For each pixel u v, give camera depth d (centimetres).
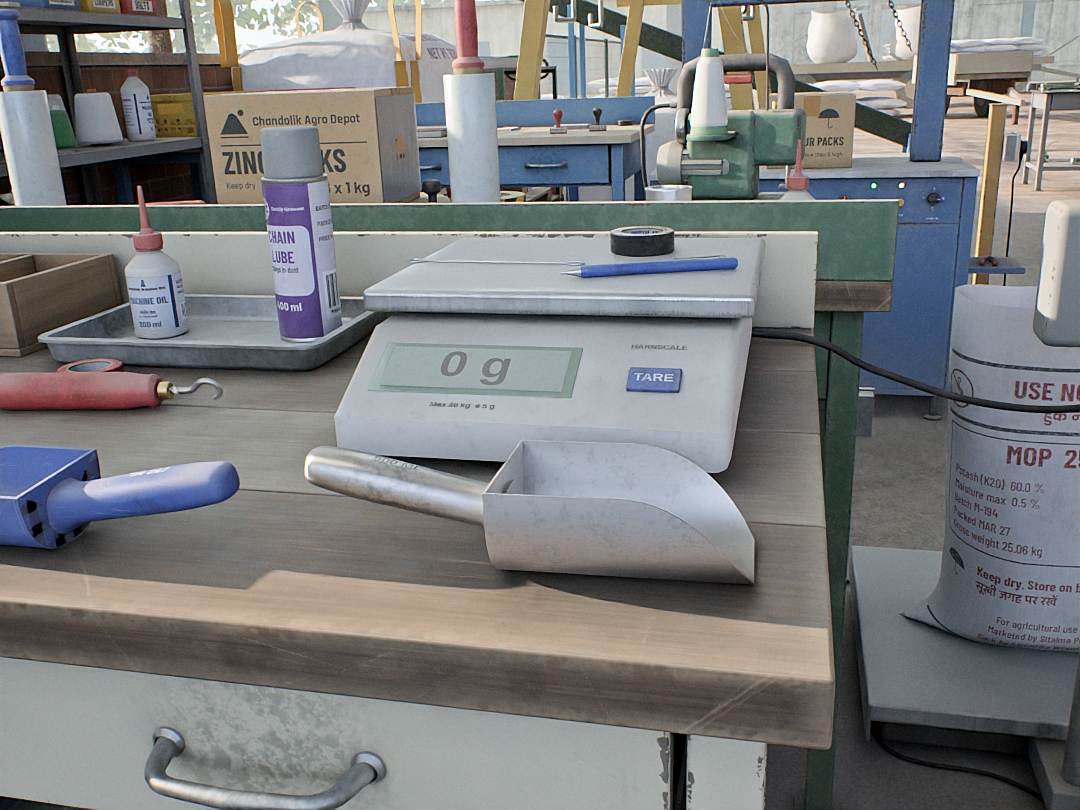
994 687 171.1
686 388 68.7
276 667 53.2
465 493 56.8
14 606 56.1
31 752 63.7
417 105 393.3
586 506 51.6
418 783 57.2
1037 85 873.1
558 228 134.0
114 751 62.0
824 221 125.9
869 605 198.1
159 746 59.1
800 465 70.2
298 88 421.3
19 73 159.4
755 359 95.6
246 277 118.7
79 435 81.8
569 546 52.8
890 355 323.3
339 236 114.4
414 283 80.1
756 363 94.3
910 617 191.7
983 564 176.4
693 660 47.7
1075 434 166.4
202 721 59.5
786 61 164.9
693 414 66.9
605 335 73.8
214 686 58.4
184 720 59.8
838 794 163.6
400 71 416.1
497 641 50.0
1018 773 166.8
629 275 80.0
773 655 47.9
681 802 63.2
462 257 90.5
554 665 49.1
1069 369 164.3
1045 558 171.5
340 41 422.9
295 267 103.6
